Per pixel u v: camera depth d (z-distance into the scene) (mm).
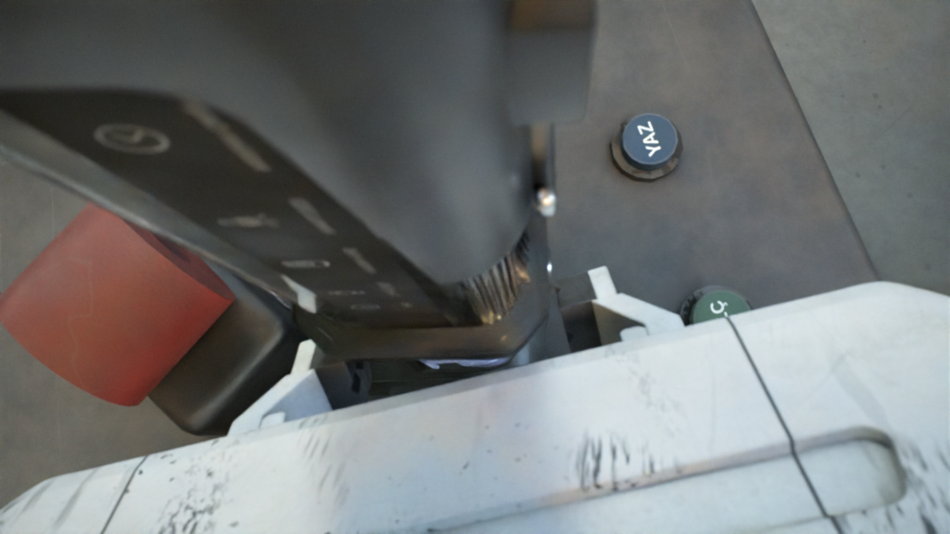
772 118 373
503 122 65
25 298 250
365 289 133
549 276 191
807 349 139
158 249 255
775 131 372
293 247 102
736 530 113
